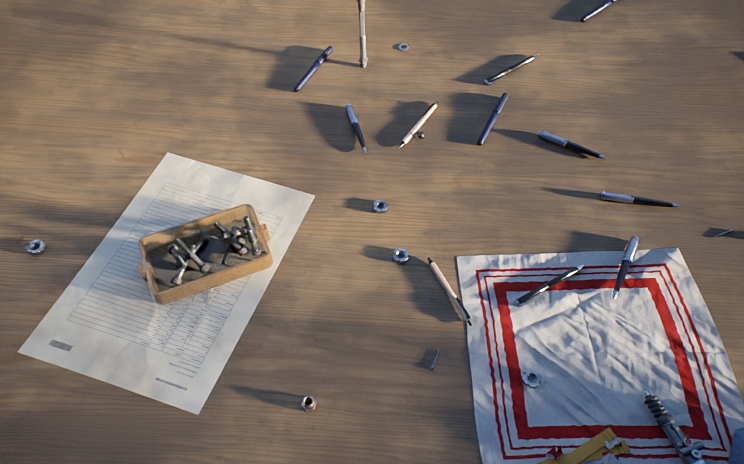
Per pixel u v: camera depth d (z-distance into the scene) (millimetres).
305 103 1297
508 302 1041
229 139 1246
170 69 1355
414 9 1451
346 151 1225
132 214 1150
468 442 921
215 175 1197
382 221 1134
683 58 1343
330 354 996
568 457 902
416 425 935
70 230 1134
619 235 1110
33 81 1336
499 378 971
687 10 1423
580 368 978
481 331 1013
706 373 974
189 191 1177
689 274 1065
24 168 1211
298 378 976
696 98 1281
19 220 1147
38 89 1324
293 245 1109
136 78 1341
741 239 1102
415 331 1016
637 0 1446
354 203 1157
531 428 930
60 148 1238
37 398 970
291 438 928
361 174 1194
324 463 908
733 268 1072
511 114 1270
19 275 1086
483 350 995
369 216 1140
